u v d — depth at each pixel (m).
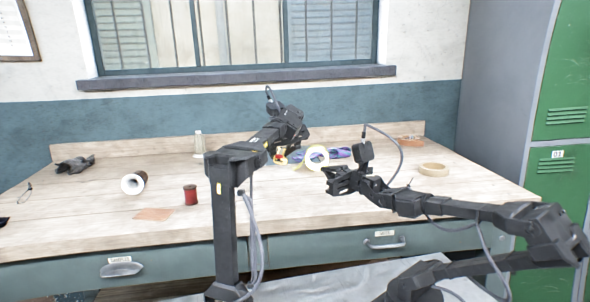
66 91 1.578
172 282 1.794
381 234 1.132
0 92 1.552
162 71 1.715
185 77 1.590
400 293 0.836
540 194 1.474
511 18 1.433
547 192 1.475
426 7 1.659
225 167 0.682
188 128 1.684
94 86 1.557
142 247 1.048
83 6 1.590
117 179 1.394
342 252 1.134
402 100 1.770
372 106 1.761
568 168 1.454
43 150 1.636
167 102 1.640
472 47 1.672
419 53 1.715
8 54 1.501
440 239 1.163
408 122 1.781
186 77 1.590
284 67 1.777
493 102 1.558
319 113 1.739
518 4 1.398
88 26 1.622
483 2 1.583
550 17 1.274
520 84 1.406
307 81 1.688
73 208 1.165
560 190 1.479
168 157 1.630
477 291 0.981
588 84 1.360
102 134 1.646
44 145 1.631
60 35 1.515
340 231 1.112
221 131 1.707
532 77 1.349
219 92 1.655
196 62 1.724
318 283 1.030
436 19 1.679
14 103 1.569
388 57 1.702
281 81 1.674
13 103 1.568
